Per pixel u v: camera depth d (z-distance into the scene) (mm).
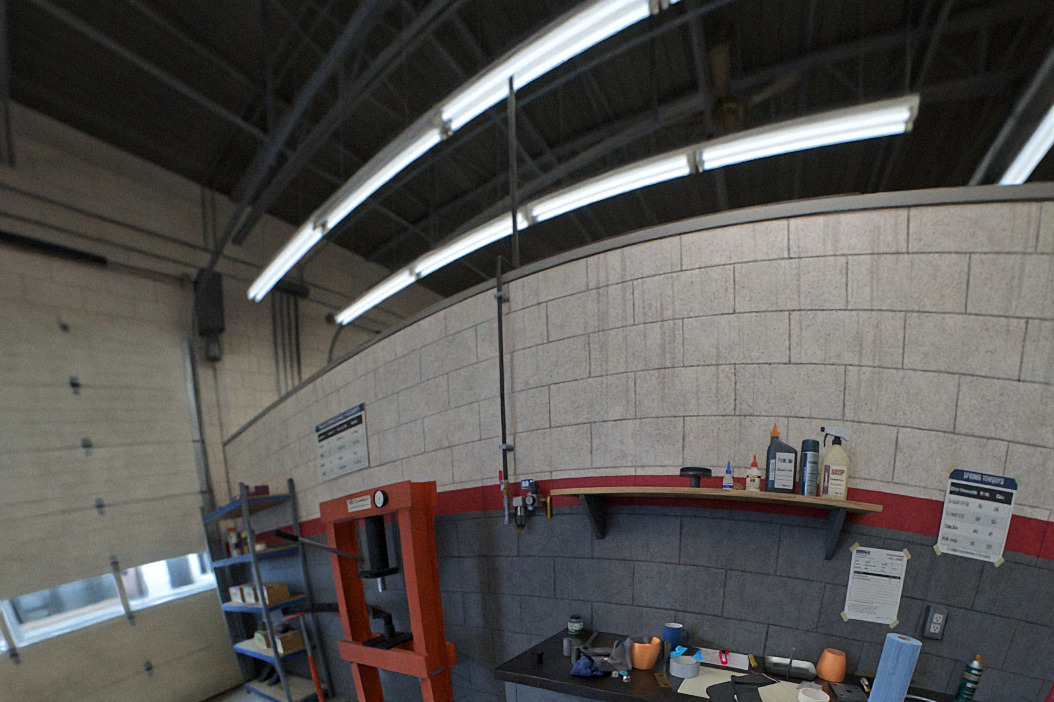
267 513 2948
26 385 1419
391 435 1982
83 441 1876
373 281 3641
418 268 2300
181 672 3139
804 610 1377
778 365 1049
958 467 882
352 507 1753
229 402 2867
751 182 2257
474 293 1396
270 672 3598
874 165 1725
